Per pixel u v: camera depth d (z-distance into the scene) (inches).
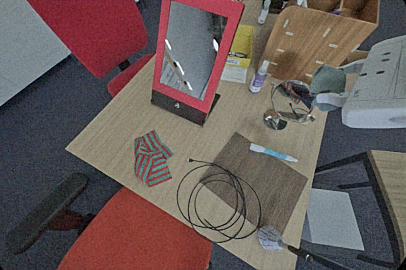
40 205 18.64
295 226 17.81
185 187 19.63
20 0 46.01
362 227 42.55
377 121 8.47
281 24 20.66
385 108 7.97
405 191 18.42
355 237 33.28
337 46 19.79
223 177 20.00
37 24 51.43
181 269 22.09
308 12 18.53
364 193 46.21
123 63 44.22
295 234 17.48
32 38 51.75
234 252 16.77
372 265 39.04
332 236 33.33
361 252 40.21
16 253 16.94
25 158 50.78
